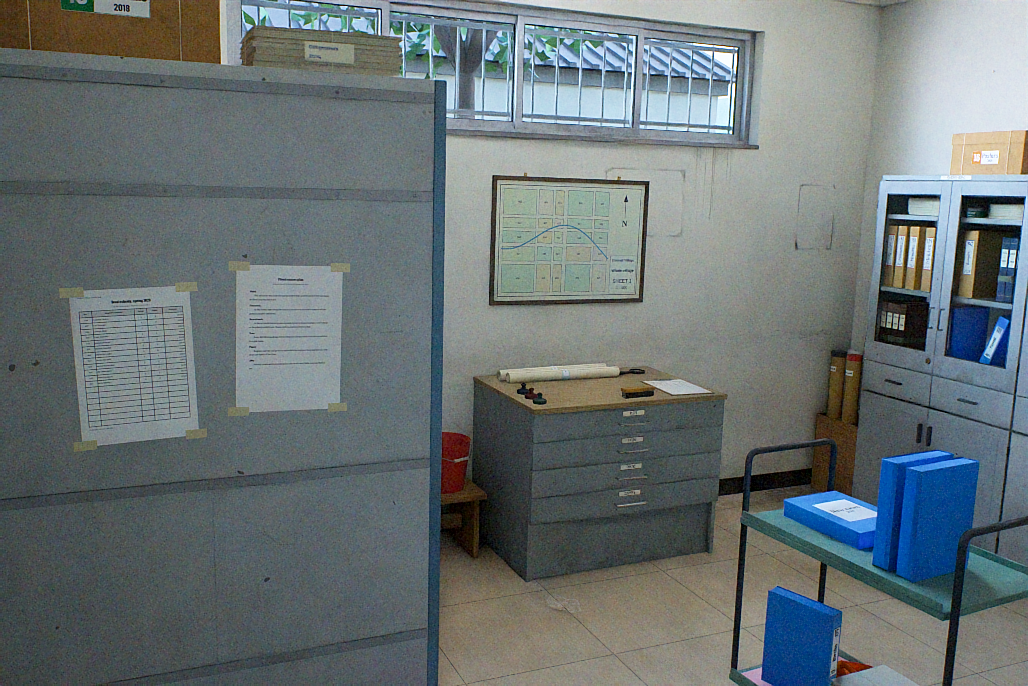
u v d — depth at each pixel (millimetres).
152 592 1832
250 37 1822
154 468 1795
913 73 5038
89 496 1750
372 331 1925
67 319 1691
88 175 1667
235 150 1760
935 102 4913
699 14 4772
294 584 1947
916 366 4583
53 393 1702
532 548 4095
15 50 1590
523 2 4384
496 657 3430
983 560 2669
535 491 4008
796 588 4101
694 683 3285
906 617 3846
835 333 5486
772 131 5072
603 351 4871
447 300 4476
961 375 4341
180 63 1696
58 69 1616
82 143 1655
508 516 4243
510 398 4155
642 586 4080
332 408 1916
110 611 1806
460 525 4457
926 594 2430
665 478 4273
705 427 4318
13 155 1615
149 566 1822
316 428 1911
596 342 4845
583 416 4043
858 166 5351
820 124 5194
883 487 2561
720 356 5178
